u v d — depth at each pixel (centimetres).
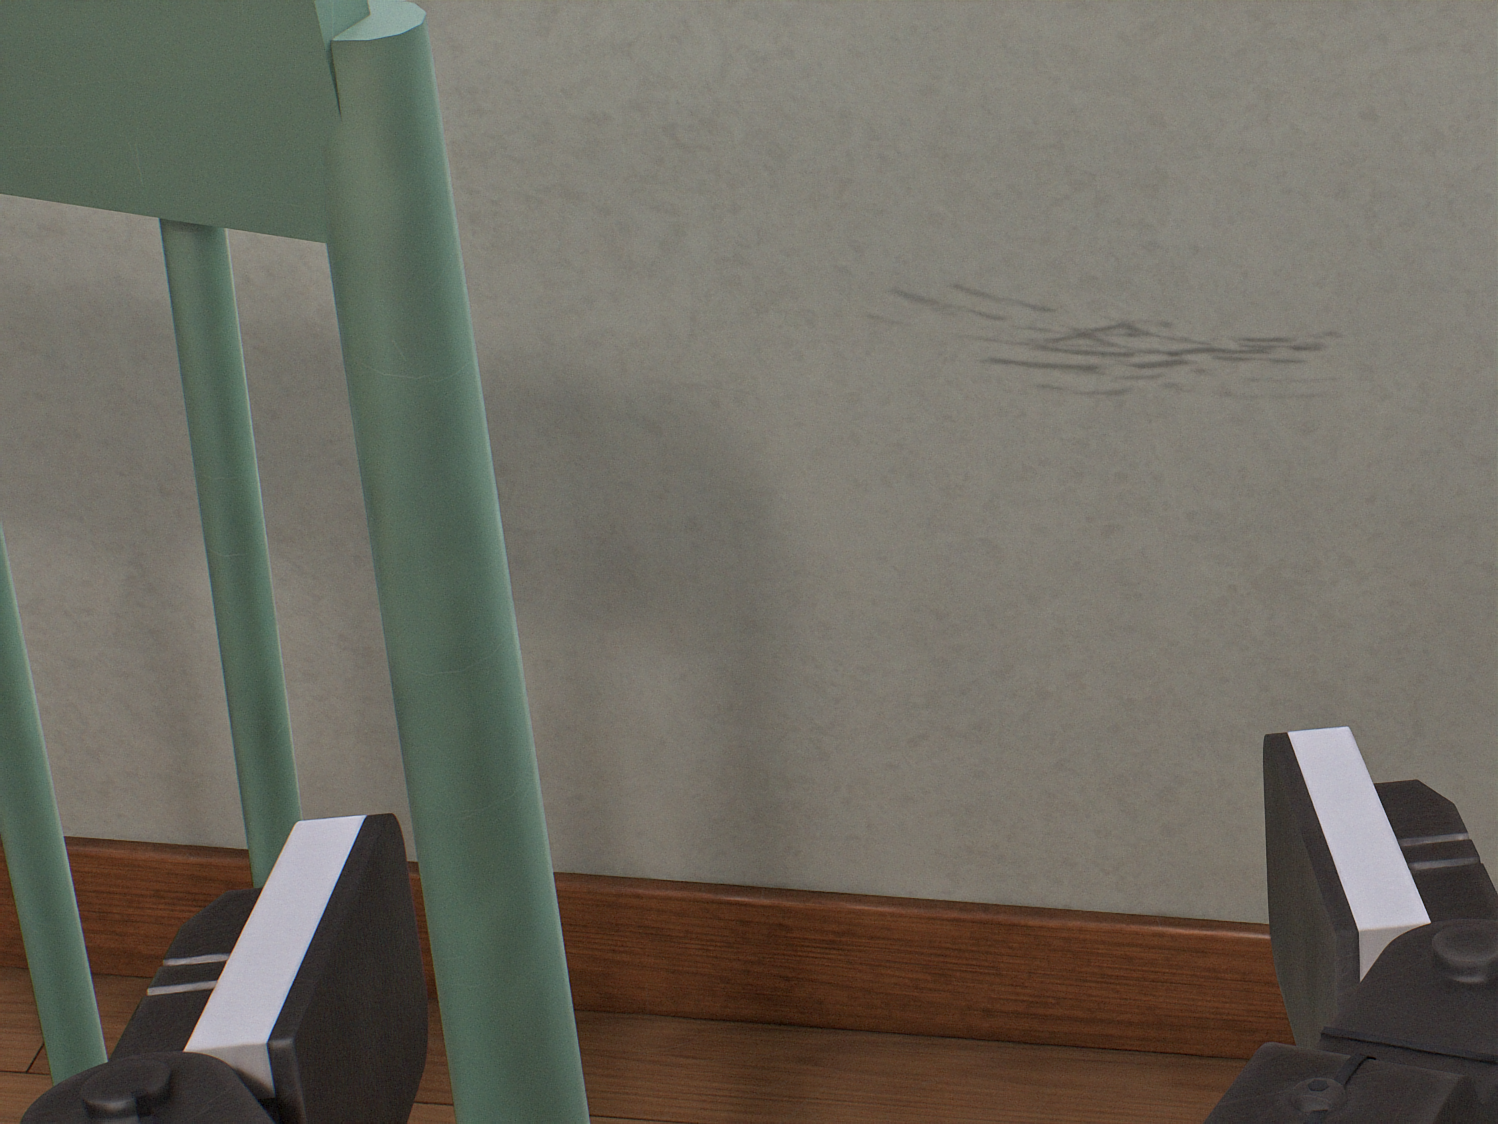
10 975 141.4
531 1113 67.4
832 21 104.2
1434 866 19.4
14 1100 134.8
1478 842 130.1
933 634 124.0
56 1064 69.0
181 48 53.4
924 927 134.8
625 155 108.7
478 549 59.5
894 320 113.0
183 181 55.6
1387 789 20.7
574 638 125.7
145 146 55.2
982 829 131.9
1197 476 117.1
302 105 53.7
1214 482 117.3
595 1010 140.9
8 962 141.3
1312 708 125.3
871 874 134.4
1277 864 20.8
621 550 122.0
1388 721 125.5
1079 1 103.0
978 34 104.2
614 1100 136.2
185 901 137.3
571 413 117.3
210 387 59.0
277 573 124.3
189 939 18.7
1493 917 18.6
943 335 113.3
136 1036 17.5
